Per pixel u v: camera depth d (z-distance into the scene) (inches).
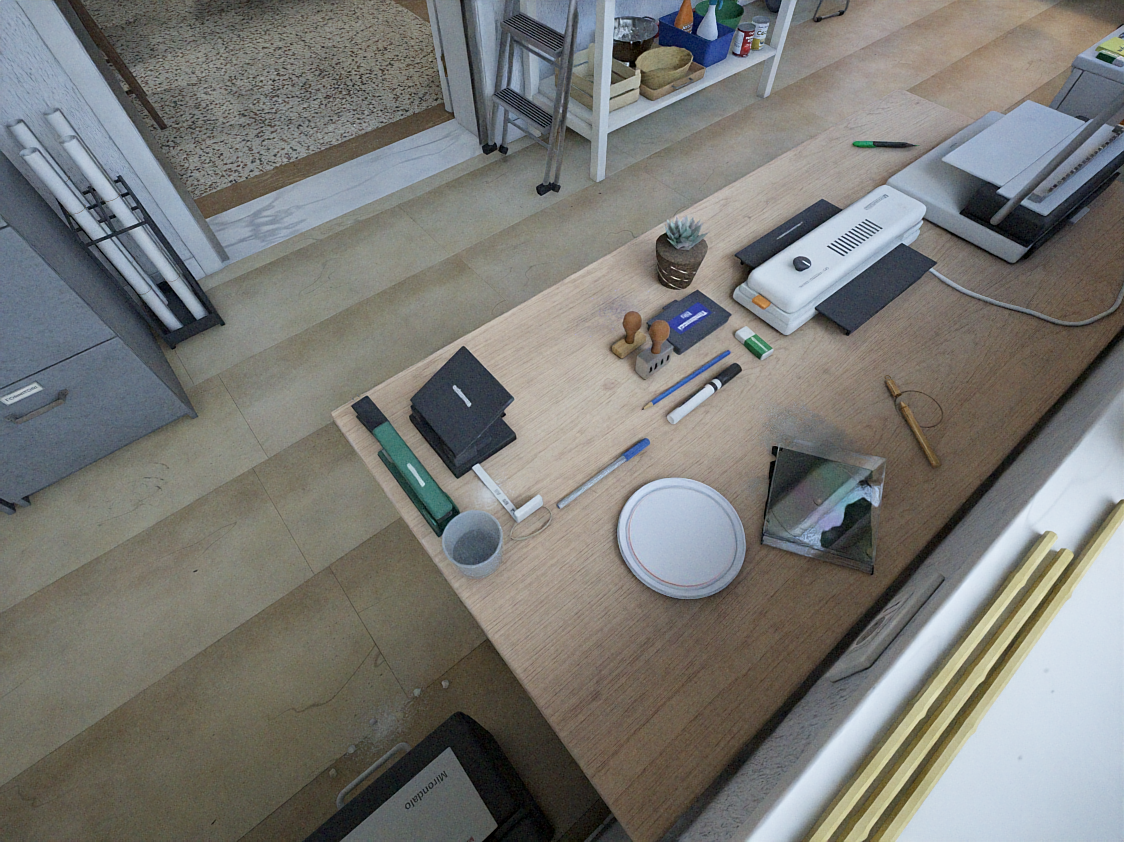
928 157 40.67
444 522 26.49
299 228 85.22
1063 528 15.47
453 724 32.76
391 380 31.60
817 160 43.33
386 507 59.11
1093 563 14.91
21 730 47.76
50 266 46.84
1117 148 37.63
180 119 103.29
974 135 42.24
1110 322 33.59
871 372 31.61
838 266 32.47
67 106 59.15
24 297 46.76
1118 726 12.78
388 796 30.83
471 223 85.54
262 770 45.98
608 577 25.19
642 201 88.24
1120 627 13.99
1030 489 16.92
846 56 114.80
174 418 63.21
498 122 93.95
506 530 26.49
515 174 92.62
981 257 36.93
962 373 31.52
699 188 90.01
